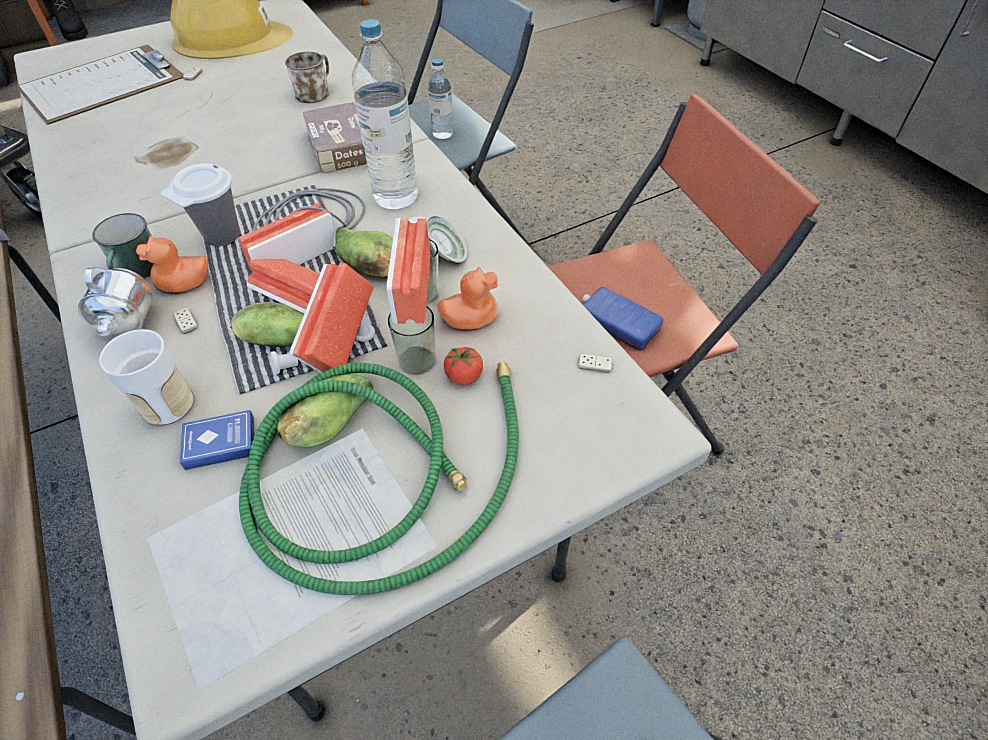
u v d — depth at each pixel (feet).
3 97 9.926
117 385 2.750
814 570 5.027
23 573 3.561
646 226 7.733
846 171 8.393
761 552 5.125
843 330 6.623
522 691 4.506
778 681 4.525
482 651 4.678
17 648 3.308
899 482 5.504
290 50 5.419
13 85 10.164
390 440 2.932
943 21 6.951
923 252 7.369
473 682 4.547
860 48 7.852
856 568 5.032
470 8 5.816
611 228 5.024
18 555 3.628
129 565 2.572
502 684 4.536
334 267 3.150
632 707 3.045
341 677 4.580
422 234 3.022
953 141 7.329
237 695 2.265
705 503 5.404
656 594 4.924
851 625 4.759
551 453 2.876
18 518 3.774
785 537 5.203
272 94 4.952
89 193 4.168
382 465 2.848
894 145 8.760
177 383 2.915
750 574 5.013
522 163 8.608
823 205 7.945
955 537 5.183
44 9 10.639
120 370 2.863
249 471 2.720
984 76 6.812
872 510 5.343
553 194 8.162
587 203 8.035
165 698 2.261
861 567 5.037
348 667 4.621
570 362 3.210
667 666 4.597
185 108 4.836
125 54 5.372
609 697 3.073
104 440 2.953
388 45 10.873
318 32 5.631
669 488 5.498
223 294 3.534
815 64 8.453
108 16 10.824
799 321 6.712
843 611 4.825
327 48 5.434
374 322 3.383
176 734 2.195
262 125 4.668
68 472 5.678
